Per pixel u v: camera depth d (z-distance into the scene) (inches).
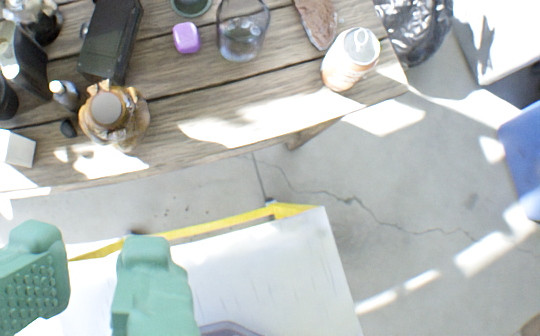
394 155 52.66
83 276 21.40
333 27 24.91
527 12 42.02
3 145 17.74
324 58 22.89
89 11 25.70
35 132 21.62
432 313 40.40
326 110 22.86
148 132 22.03
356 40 19.89
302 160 52.57
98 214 47.97
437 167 51.47
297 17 25.80
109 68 20.88
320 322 20.25
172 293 3.30
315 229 23.57
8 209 47.00
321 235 23.35
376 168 51.81
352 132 54.48
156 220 48.08
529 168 44.45
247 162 52.40
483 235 45.63
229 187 50.66
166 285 3.47
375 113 55.83
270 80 23.74
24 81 19.12
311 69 24.11
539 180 42.12
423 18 47.59
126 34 22.32
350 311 20.54
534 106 44.71
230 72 23.93
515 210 47.02
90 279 21.34
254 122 22.49
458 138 53.53
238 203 49.59
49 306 3.56
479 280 42.12
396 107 56.24
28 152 20.06
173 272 3.83
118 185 50.18
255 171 51.79
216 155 43.59
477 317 39.11
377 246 46.21
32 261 3.52
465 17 57.17
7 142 17.89
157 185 50.47
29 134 21.53
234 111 22.79
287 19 25.72
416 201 49.14
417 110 55.94
